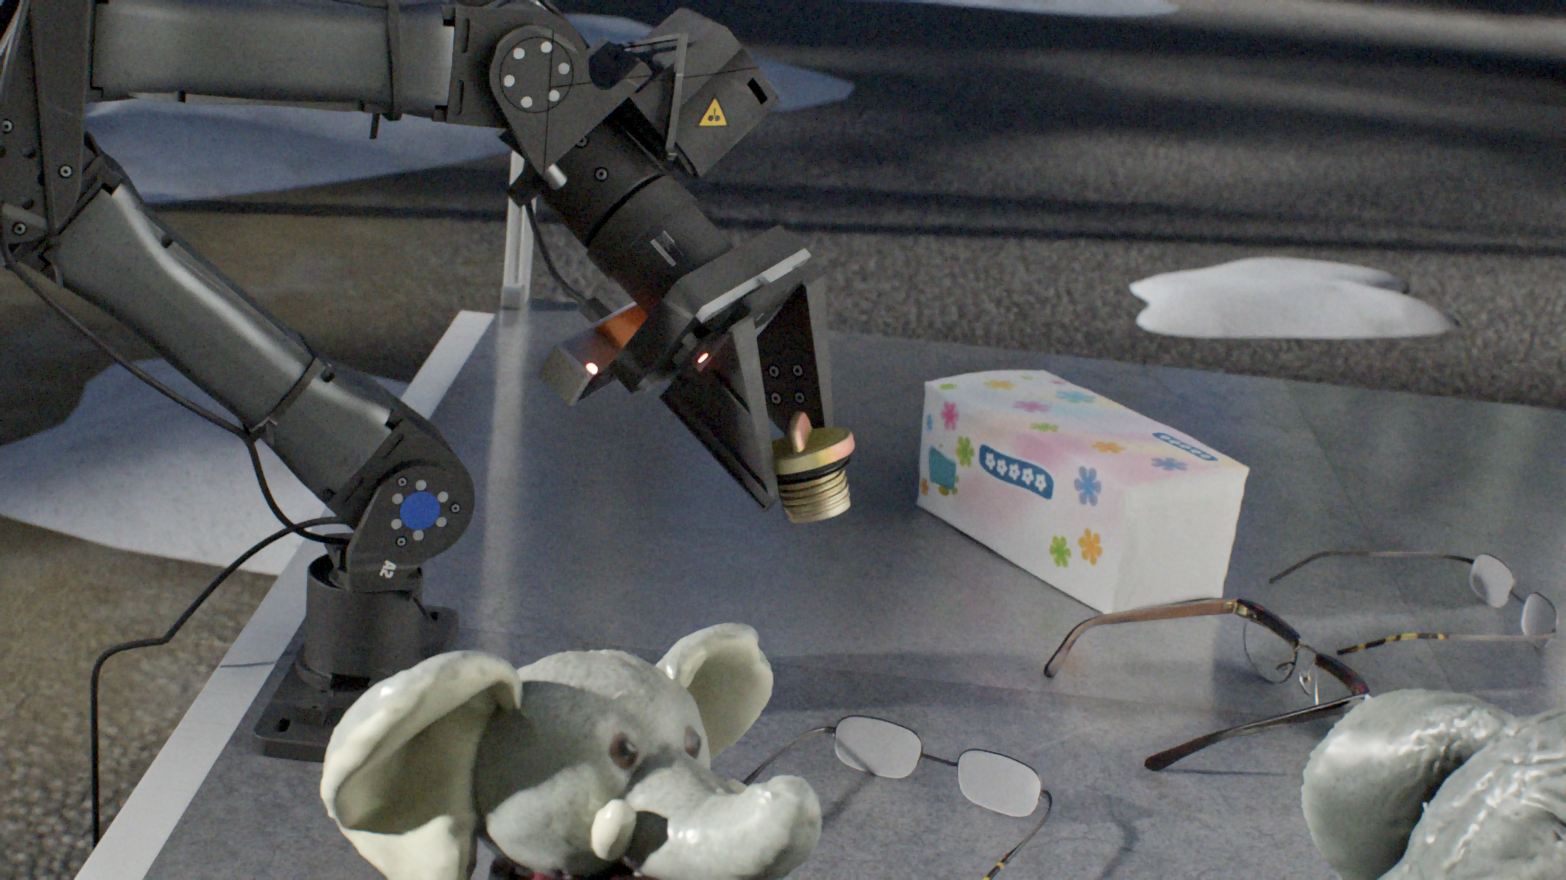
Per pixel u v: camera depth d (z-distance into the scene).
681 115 1.154
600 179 1.153
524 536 1.453
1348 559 1.558
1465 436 1.863
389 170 5.874
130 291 1.081
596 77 1.150
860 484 1.609
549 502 1.515
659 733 0.805
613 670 0.813
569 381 1.179
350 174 5.779
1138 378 1.930
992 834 1.133
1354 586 1.510
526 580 1.385
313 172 5.715
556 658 0.819
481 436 1.627
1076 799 1.178
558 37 1.108
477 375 1.761
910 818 1.141
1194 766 1.228
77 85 1.025
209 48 1.058
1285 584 1.501
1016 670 1.328
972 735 1.239
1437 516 1.663
